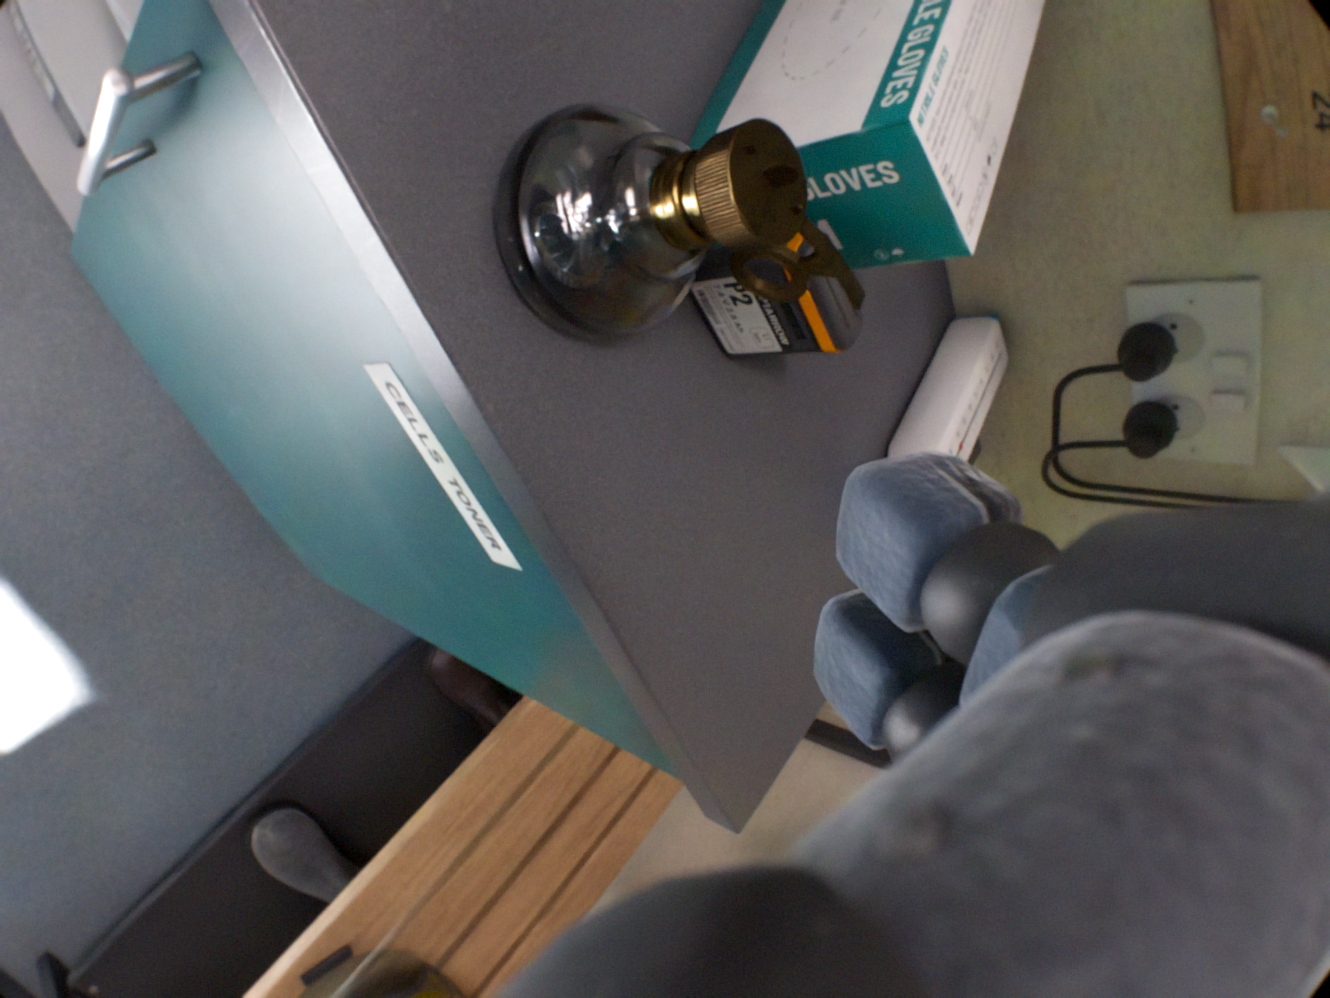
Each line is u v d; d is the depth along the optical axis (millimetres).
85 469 858
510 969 890
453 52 245
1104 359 509
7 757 810
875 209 282
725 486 380
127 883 925
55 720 853
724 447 376
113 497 886
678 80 324
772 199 225
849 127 254
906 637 78
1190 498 510
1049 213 469
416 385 327
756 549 406
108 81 229
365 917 738
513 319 277
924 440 480
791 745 457
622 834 1012
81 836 880
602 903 1016
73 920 869
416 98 238
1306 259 378
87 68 540
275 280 359
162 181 379
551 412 295
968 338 523
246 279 388
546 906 936
